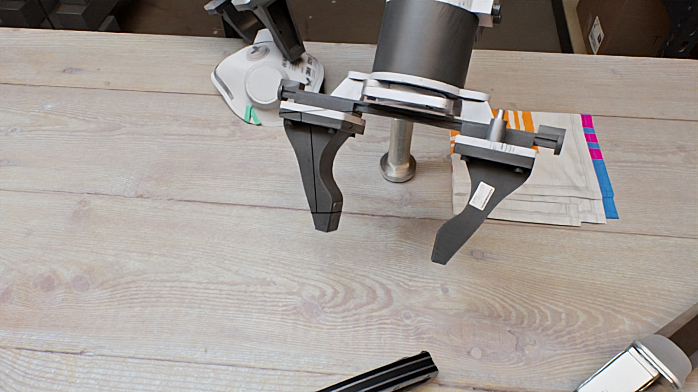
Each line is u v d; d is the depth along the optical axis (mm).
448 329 376
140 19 1873
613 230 428
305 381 354
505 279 401
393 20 282
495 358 362
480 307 386
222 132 504
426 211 442
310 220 438
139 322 382
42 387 353
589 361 360
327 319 382
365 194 454
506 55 574
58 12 1450
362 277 403
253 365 361
